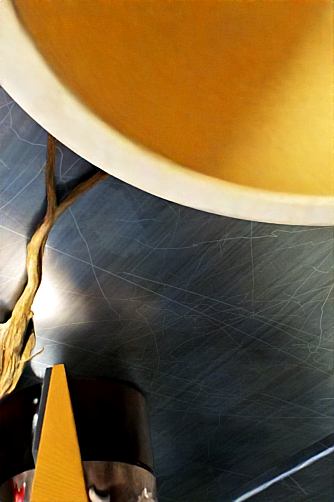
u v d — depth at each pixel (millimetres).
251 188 96
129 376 297
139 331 271
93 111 82
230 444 363
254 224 229
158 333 273
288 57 119
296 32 121
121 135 85
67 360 281
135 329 269
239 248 238
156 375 299
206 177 93
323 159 106
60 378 196
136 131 89
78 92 80
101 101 87
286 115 112
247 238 234
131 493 273
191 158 94
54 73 77
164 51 110
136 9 110
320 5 123
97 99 86
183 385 308
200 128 102
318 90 116
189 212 221
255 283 254
